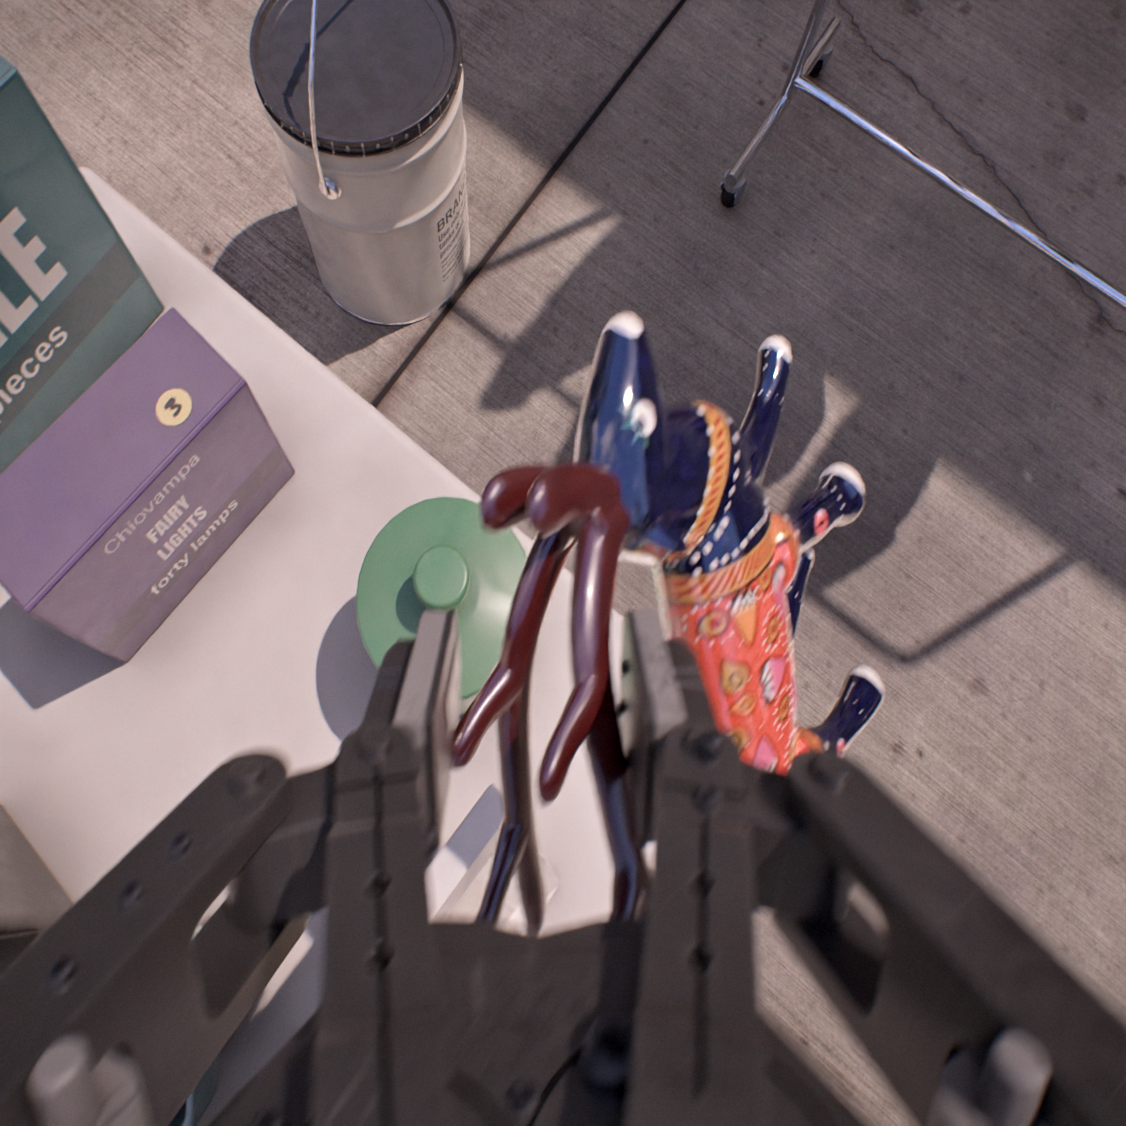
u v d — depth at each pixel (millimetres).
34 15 1639
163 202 1524
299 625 550
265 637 546
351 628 552
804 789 108
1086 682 1347
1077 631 1373
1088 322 1564
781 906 113
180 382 466
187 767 519
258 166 1561
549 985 83
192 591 553
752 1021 72
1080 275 1418
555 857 515
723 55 1714
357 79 1132
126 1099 79
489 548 475
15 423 541
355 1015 73
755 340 1508
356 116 1113
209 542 537
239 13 1672
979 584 1388
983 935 87
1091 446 1482
